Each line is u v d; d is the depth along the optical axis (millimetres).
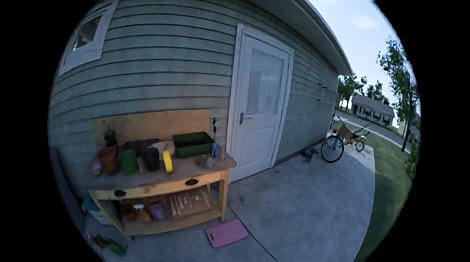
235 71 1289
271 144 2060
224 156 976
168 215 944
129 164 579
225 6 951
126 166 570
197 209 1053
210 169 804
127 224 659
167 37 837
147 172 659
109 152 575
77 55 316
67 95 361
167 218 905
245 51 1273
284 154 2446
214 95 1268
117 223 541
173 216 935
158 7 651
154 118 977
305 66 1963
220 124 1421
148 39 751
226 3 942
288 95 1894
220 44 1114
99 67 569
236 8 1016
